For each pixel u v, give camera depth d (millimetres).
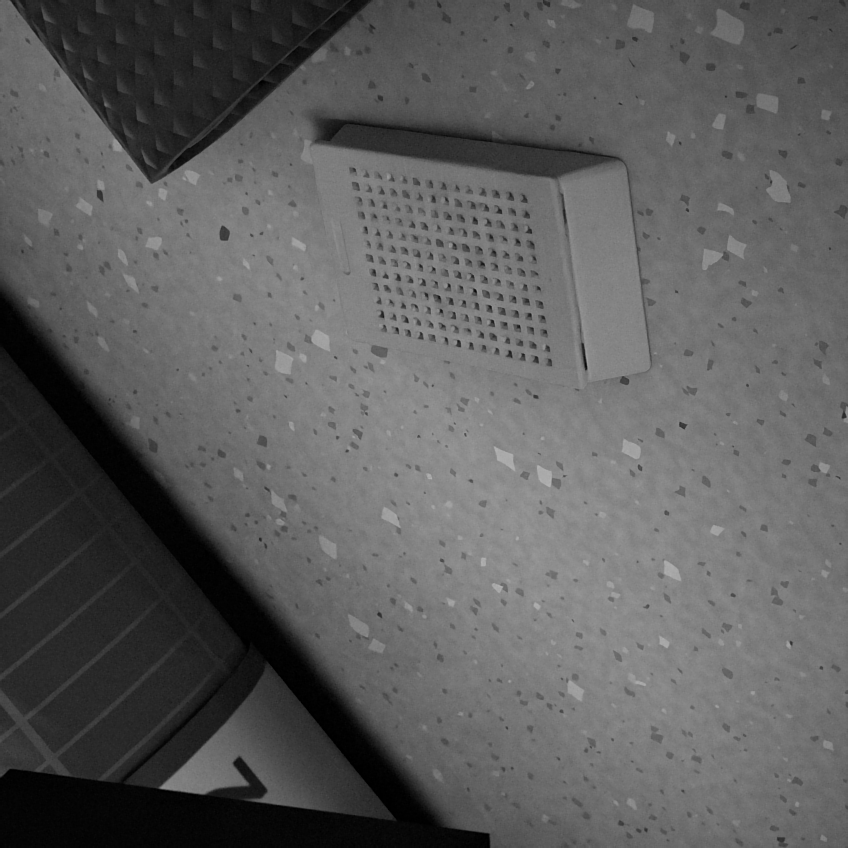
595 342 240
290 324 275
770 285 228
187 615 288
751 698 261
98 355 302
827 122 213
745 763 267
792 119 215
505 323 252
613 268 236
